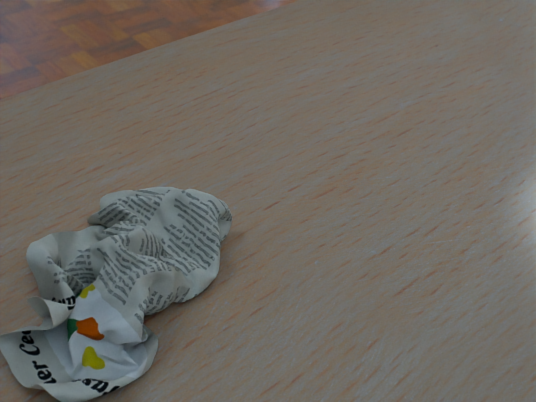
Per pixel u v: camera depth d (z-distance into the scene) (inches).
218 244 13.59
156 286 12.37
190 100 18.51
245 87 19.28
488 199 16.59
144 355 11.74
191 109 18.20
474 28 23.73
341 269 14.32
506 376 12.65
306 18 22.93
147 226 13.93
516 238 15.61
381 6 24.27
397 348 12.91
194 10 83.29
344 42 21.92
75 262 12.80
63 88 18.34
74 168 15.90
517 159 18.00
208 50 20.65
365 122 18.57
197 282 13.12
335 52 21.36
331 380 12.22
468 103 19.88
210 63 20.08
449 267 14.69
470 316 13.69
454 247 15.18
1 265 13.45
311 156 17.17
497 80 21.10
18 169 15.67
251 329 12.90
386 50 21.81
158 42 76.50
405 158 17.51
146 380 11.83
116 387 11.29
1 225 14.27
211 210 13.70
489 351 13.06
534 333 13.51
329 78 20.13
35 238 14.10
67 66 70.88
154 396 11.61
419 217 15.83
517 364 12.89
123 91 18.52
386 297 13.86
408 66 21.17
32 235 14.15
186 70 19.66
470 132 18.74
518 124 19.31
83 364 11.73
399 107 19.32
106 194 14.82
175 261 13.34
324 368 12.40
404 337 13.12
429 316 13.59
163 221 13.95
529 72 21.72
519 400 12.27
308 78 20.00
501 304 14.02
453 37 23.02
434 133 18.51
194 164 16.46
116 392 11.59
